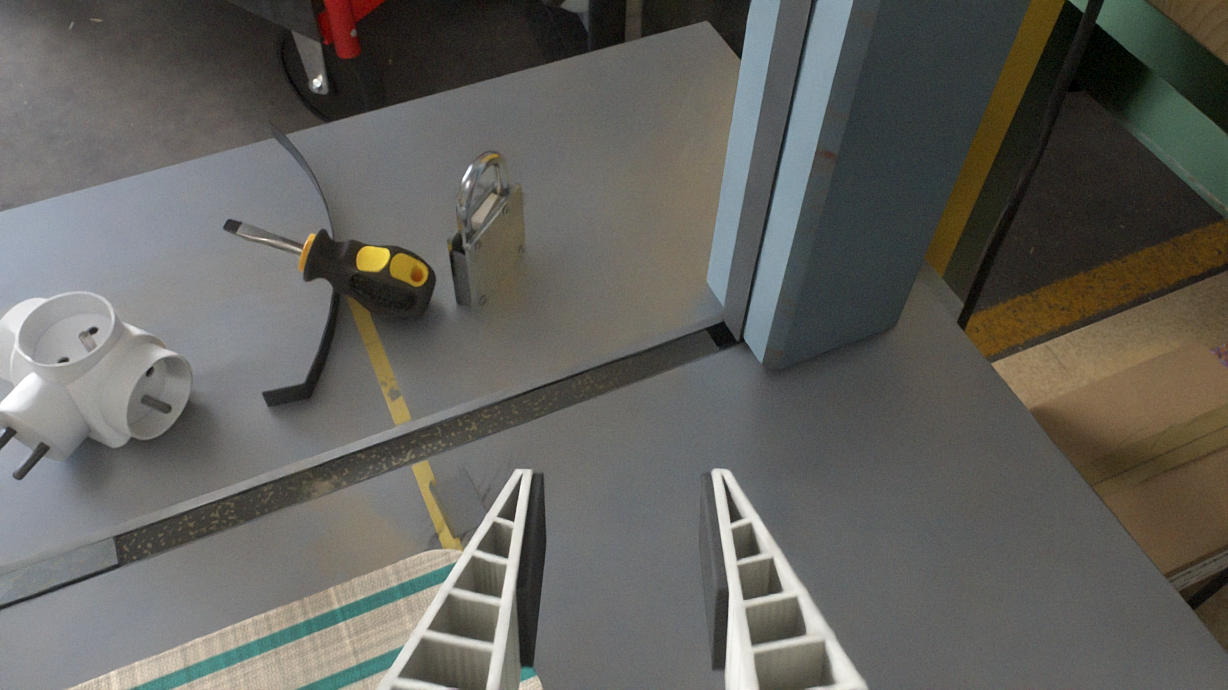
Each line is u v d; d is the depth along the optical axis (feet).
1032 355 4.117
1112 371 4.073
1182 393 3.458
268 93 6.019
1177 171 2.298
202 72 6.128
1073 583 1.433
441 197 1.871
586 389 1.641
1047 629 1.393
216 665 1.348
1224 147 2.171
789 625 0.487
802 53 1.214
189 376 1.566
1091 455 3.313
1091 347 4.144
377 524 1.479
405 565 1.434
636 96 2.042
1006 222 2.017
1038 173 5.667
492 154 1.553
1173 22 1.875
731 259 1.604
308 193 1.875
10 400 1.443
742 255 1.552
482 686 0.460
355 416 1.588
